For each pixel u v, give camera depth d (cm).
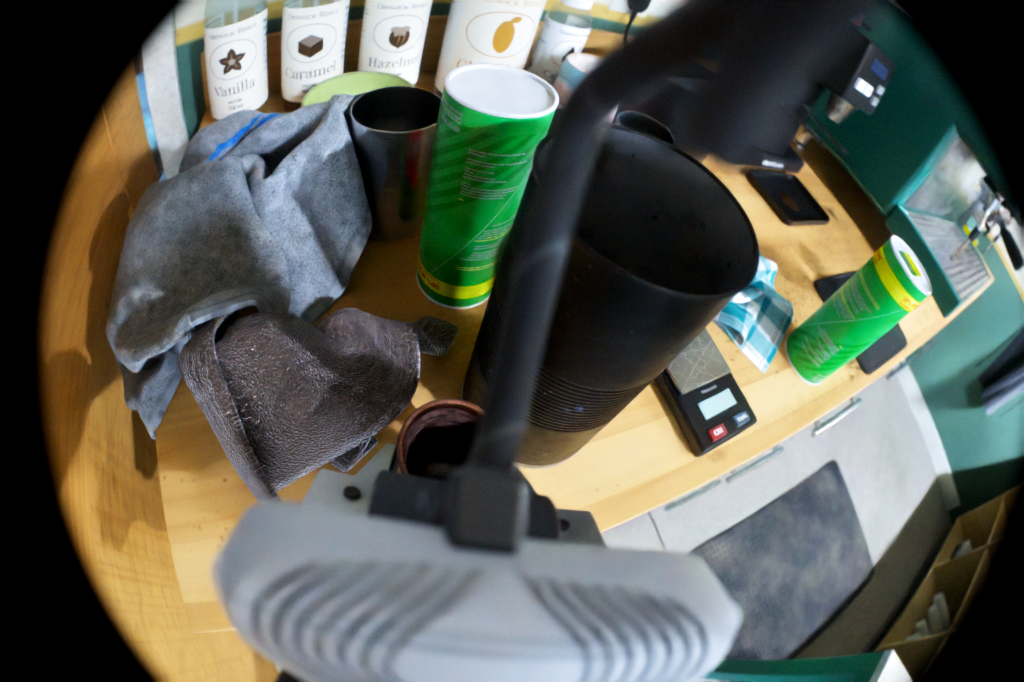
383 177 31.9
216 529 22.9
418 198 35.1
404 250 37.9
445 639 5.3
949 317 71.1
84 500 21.2
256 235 29.0
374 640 5.2
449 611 5.5
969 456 156.2
